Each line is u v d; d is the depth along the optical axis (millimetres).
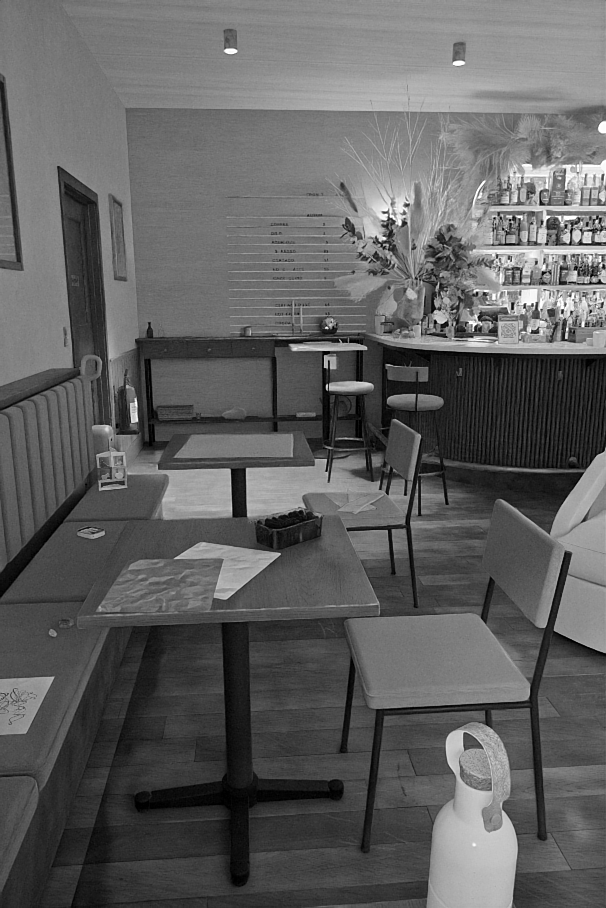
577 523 2860
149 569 1693
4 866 1201
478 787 628
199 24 4434
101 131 5204
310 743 2216
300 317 6696
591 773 2066
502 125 6617
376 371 7057
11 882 1369
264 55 5003
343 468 5836
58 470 3053
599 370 4916
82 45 4639
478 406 5141
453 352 4980
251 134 6455
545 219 6653
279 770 2090
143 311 6737
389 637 1949
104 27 4471
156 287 6696
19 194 3242
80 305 4774
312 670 2654
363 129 6524
